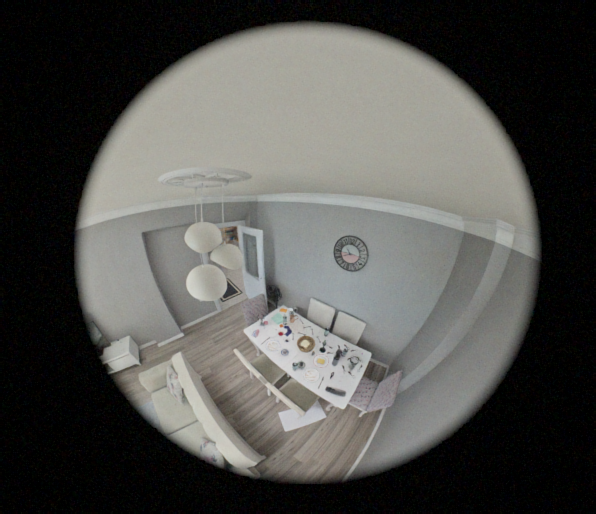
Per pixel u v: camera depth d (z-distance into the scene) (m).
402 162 0.282
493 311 0.376
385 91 0.077
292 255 2.526
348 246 1.798
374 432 0.729
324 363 1.391
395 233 1.411
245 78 0.069
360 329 1.850
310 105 0.132
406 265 1.403
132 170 0.180
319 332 1.885
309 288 2.470
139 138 0.085
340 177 0.643
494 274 0.428
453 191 0.336
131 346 0.876
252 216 2.815
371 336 1.894
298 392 1.191
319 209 1.954
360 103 0.113
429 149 0.167
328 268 2.113
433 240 1.148
